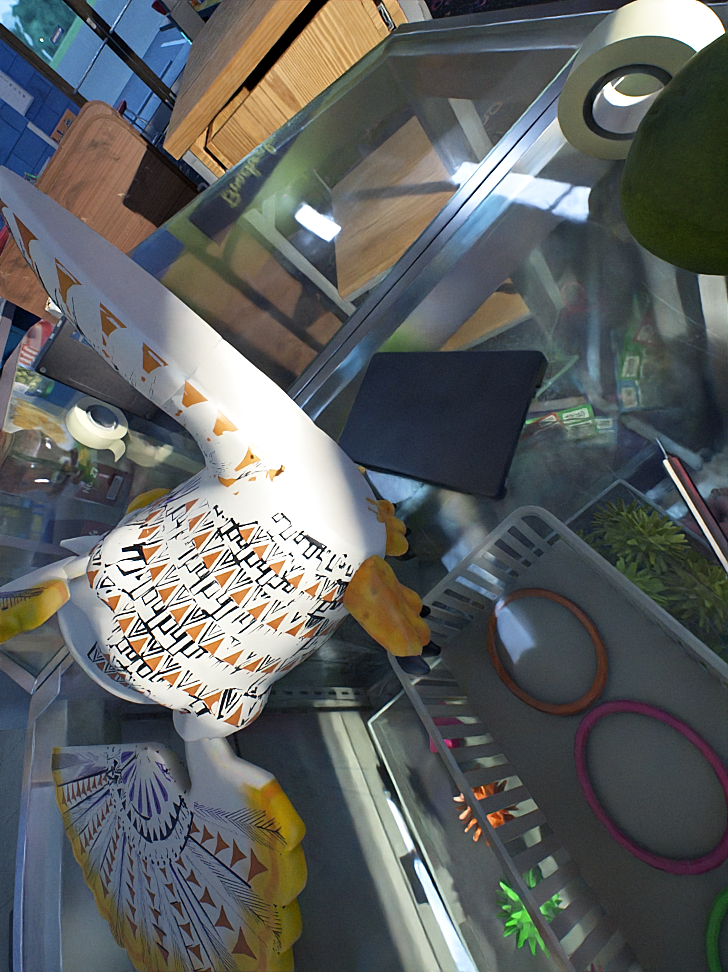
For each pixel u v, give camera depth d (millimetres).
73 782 267
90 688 373
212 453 151
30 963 266
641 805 230
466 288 288
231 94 832
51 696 363
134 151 1184
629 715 245
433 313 289
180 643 156
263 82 816
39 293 1281
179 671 159
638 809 230
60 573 163
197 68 974
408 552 194
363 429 248
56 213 143
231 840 162
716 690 229
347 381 295
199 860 175
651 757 234
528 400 192
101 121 1128
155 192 1250
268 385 185
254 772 162
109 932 278
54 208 144
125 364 139
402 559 194
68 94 5946
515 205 267
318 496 157
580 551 240
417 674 143
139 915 204
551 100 267
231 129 875
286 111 853
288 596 148
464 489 194
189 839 180
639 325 1139
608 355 1157
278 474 149
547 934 192
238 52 783
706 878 207
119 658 164
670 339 489
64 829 274
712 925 195
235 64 796
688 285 389
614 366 1136
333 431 315
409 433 225
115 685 192
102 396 422
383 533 180
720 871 205
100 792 239
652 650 249
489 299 1395
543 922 195
